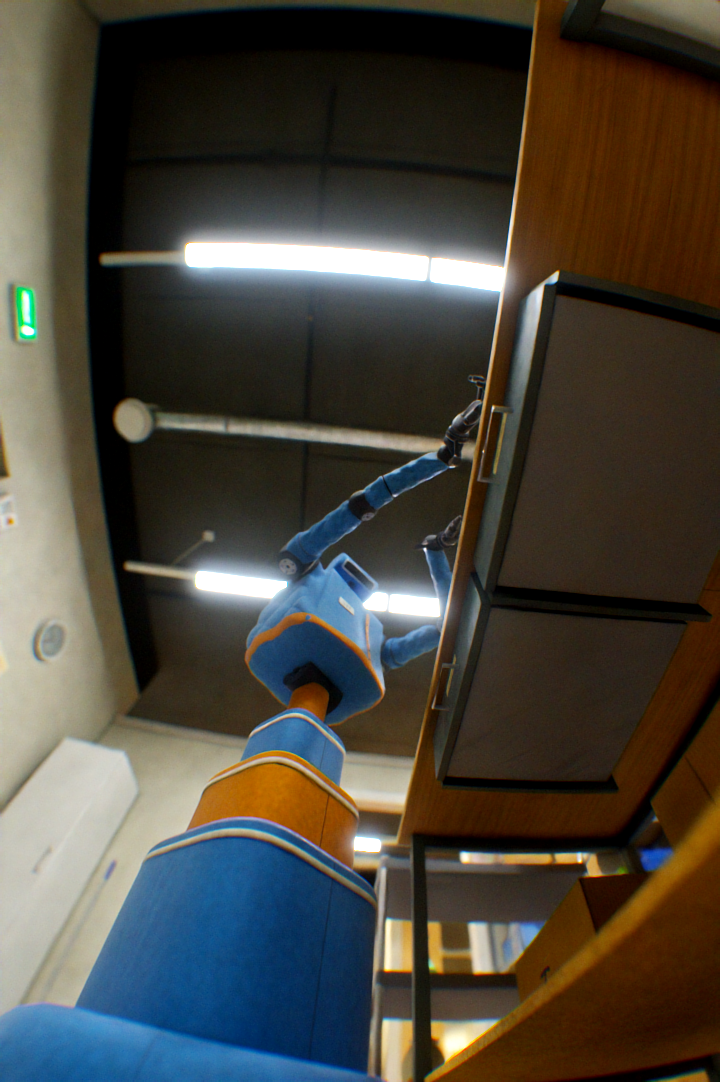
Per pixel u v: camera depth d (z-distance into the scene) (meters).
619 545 0.667
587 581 0.694
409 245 2.769
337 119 2.436
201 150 2.518
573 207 0.582
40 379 2.301
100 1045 0.228
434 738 0.985
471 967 7.495
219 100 2.374
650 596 0.702
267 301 2.946
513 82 2.282
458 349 3.036
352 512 1.200
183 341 3.063
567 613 0.723
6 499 2.129
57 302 2.299
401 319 2.970
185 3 1.743
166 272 2.863
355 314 2.967
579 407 0.587
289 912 0.444
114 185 2.507
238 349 3.082
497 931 2.226
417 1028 0.696
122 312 2.976
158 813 2.732
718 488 0.622
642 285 0.621
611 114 0.518
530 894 1.273
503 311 0.652
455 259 2.793
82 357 2.648
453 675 0.863
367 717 4.452
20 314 1.994
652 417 0.586
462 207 2.651
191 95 2.353
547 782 0.906
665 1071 0.578
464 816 1.144
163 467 3.462
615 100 0.508
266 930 0.407
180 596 3.953
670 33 0.451
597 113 0.519
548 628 0.732
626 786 1.086
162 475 3.489
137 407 2.634
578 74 0.497
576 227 0.594
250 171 2.583
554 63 0.493
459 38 2.031
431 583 3.792
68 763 2.481
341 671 1.061
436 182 2.592
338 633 1.065
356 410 3.237
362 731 4.539
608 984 0.288
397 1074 2.199
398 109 2.399
